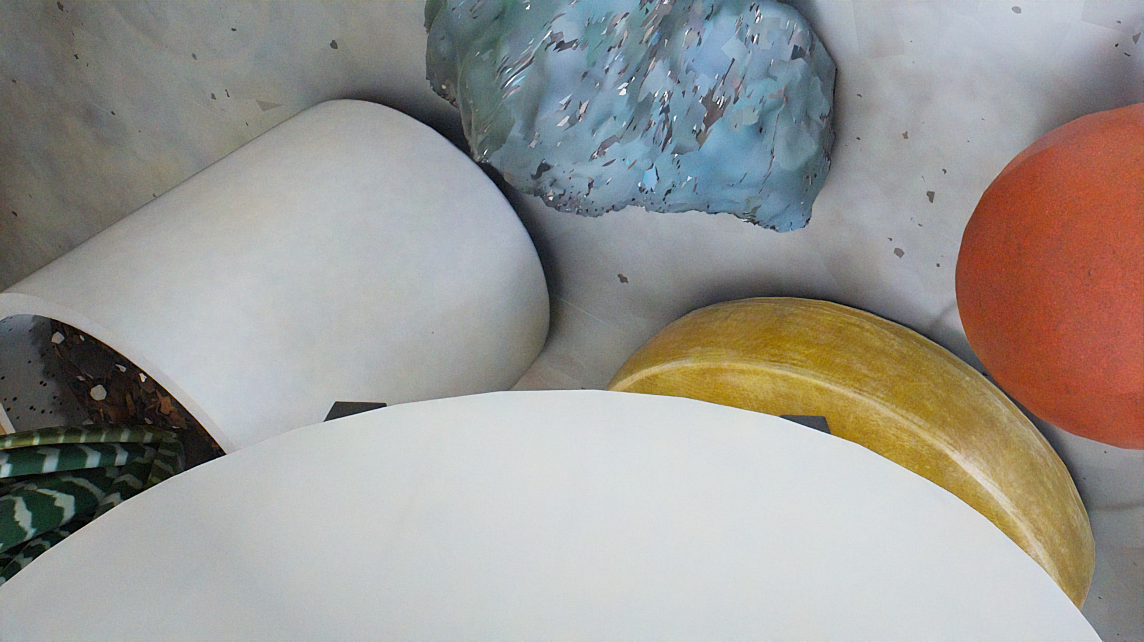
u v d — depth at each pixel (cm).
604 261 31.0
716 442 6.5
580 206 23.8
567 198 23.7
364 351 26.1
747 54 23.3
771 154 23.7
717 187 24.1
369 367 26.1
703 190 23.9
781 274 28.4
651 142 23.3
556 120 22.9
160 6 34.2
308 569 5.0
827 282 27.9
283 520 5.5
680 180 23.7
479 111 23.4
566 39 23.3
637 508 5.6
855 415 25.5
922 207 25.6
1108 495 27.2
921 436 25.0
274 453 6.3
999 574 6.3
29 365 28.1
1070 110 22.9
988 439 25.4
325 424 6.8
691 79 23.1
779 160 23.7
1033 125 23.4
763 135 23.6
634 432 6.4
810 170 24.6
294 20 31.9
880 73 24.4
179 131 36.9
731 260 28.9
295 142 29.2
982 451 25.2
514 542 5.2
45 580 5.6
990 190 20.4
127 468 25.3
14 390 27.9
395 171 29.0
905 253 26.4
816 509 6.0
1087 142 19.1
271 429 24.0
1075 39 22.1
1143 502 26.9
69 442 24.6
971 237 20.1
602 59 23.4
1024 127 23.5
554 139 23.0
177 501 6.0
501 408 6.7
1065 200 18.4
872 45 24.2
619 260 30.8
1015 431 26.0
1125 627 29.0
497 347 29.8
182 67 35.2
